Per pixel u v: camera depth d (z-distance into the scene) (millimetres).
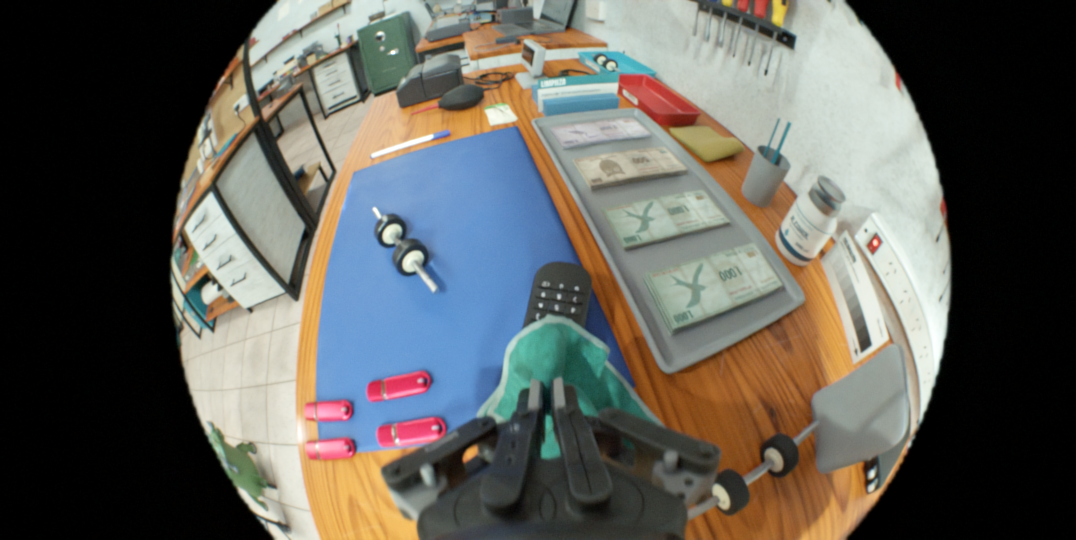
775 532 141
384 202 374
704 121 525
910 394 165
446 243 327
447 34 1116
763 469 165
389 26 2126
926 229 146
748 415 215
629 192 376
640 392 235
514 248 322
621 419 120
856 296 240
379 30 2108
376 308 277
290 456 709
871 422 117
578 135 446
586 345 229
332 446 183
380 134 508
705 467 82
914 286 171
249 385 845
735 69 422
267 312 1103
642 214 344
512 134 465
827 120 284
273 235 1033
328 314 270
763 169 329
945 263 97
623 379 238
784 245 313
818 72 257
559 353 184
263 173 936
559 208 360
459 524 64
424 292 289
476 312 277
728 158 445
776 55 318
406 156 442
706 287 277
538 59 533
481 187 383
